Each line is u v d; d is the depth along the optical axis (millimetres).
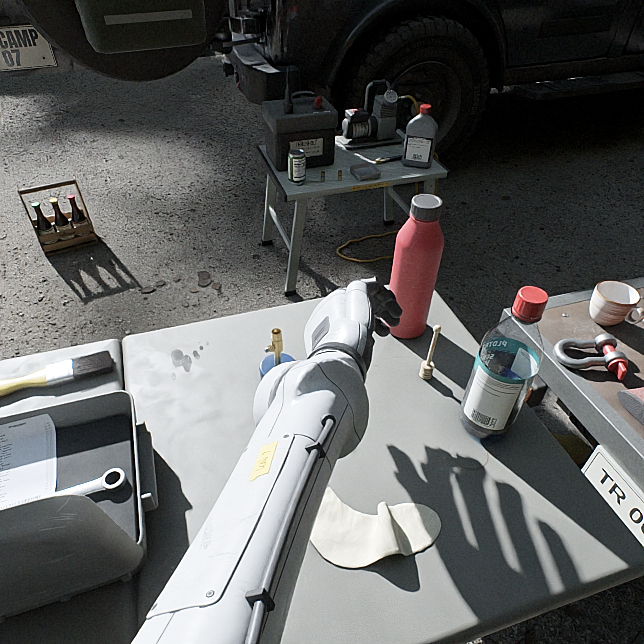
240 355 855
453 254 2414
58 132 3377
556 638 1225
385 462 707
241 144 3309
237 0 2378
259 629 230
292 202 2760
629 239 2530
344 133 2120
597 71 3027
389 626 557
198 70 4419
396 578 594
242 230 2542
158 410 767
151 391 794
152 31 1824
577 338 1090
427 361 802
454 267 2336
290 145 1900
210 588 248
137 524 615
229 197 2781
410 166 2020
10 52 2063
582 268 2344
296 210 1900
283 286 2211
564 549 623
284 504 306
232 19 2347
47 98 3827
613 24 2863
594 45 2908
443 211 2713
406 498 667
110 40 1780
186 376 818
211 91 4038
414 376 826
